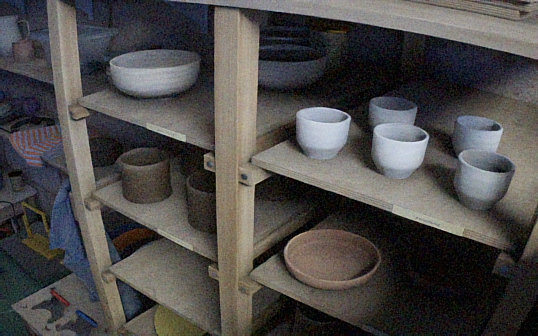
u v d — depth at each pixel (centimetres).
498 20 41.7
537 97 83.9
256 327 84.9
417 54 90.9
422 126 68.5
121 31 147.6
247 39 50.5
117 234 162.5
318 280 62.1
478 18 41.1
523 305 41.7
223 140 56.8
